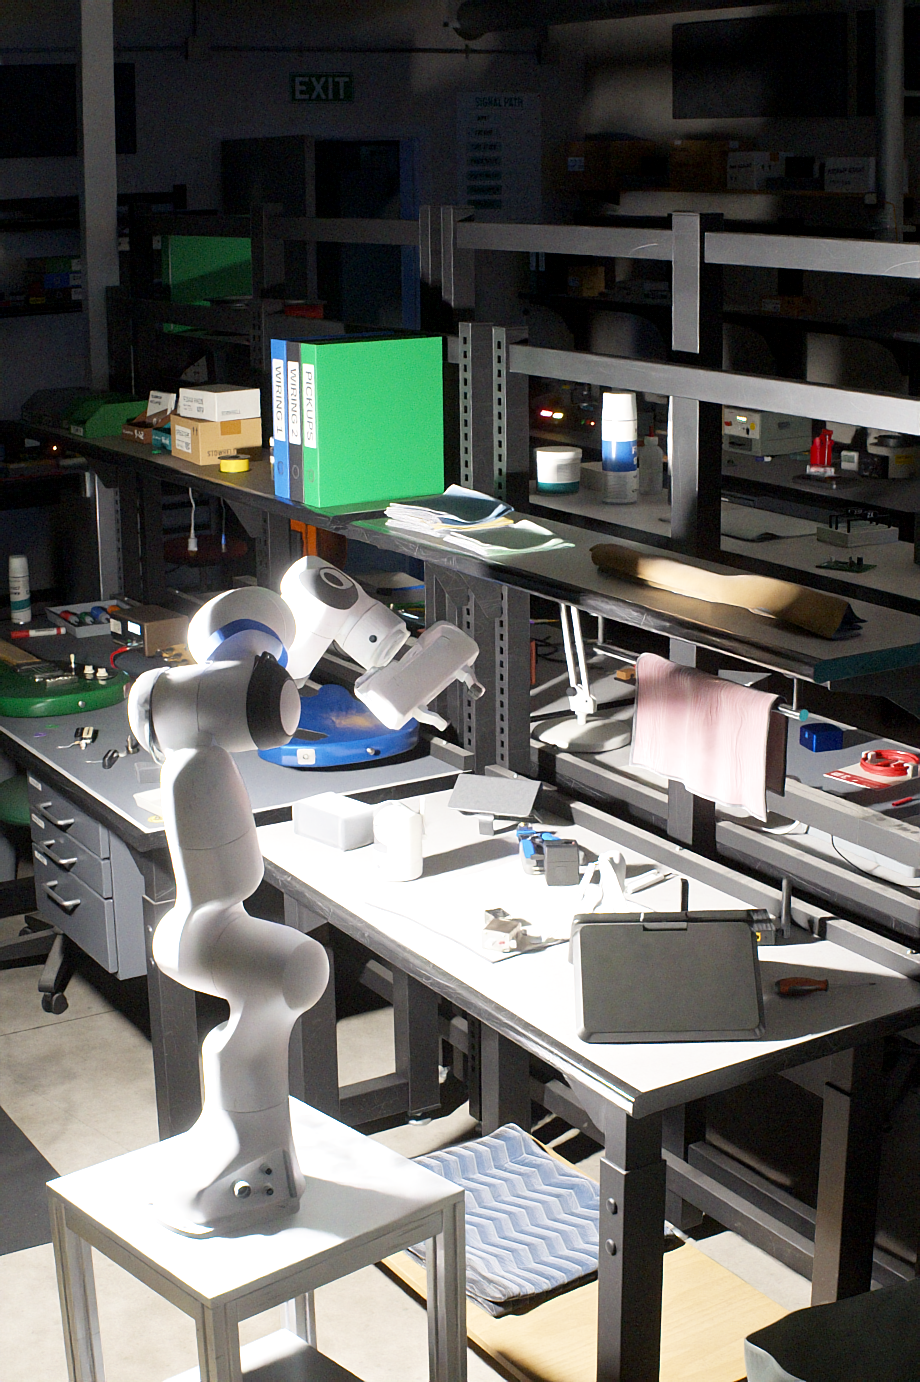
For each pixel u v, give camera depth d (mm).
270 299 4397
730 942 2728
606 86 9138
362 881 3260
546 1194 3499
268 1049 2541
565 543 3239
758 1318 3127
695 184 8278
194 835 2426
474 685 2920
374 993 4765
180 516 7938
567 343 9531
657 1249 2715
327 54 8550
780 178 7843
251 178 8104
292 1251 2481
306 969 2478
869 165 7394
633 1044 2642
